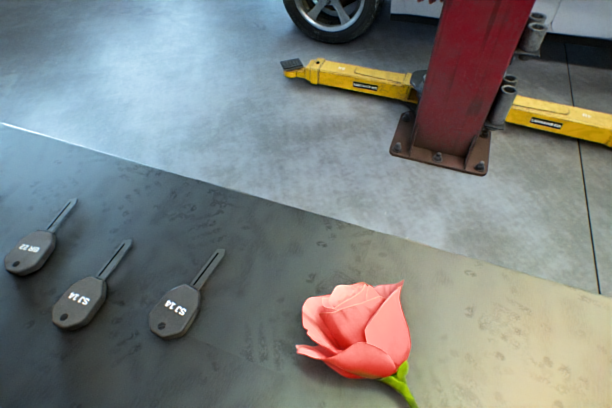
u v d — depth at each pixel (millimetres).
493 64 1319
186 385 242
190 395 238
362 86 1931
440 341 256
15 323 274
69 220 337
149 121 1924
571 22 1831
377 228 1435
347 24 2252
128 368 250
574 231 1395
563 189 1533
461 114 1506
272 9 2782
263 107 1971
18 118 1979
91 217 338
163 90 2110
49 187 365
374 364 209
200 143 1796
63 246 318
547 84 2033
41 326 272
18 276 300
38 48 2494
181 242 317
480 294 277
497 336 256
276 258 304
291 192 1570
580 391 233
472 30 1265
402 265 296
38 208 347
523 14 1176
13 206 350
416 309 271
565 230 1399
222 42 2464
